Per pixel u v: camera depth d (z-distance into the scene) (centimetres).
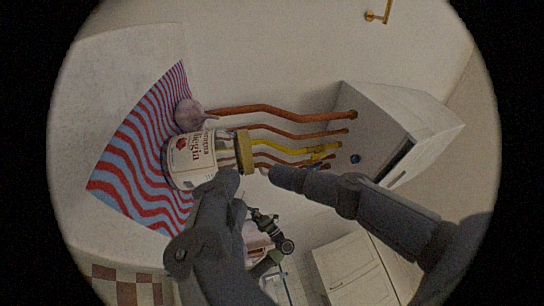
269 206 103.8
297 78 38.5
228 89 35.6
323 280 105.6
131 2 13.2
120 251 5.3
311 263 129.8
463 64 46.1
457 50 37.3
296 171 9.4
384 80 45.8
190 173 13.9
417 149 26.1
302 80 39.3
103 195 5.4
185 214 16.8
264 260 51.1
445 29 28.6
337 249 126.5
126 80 8.4
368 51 35.9
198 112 19.4
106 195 5.7
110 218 5.5
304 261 143.0
